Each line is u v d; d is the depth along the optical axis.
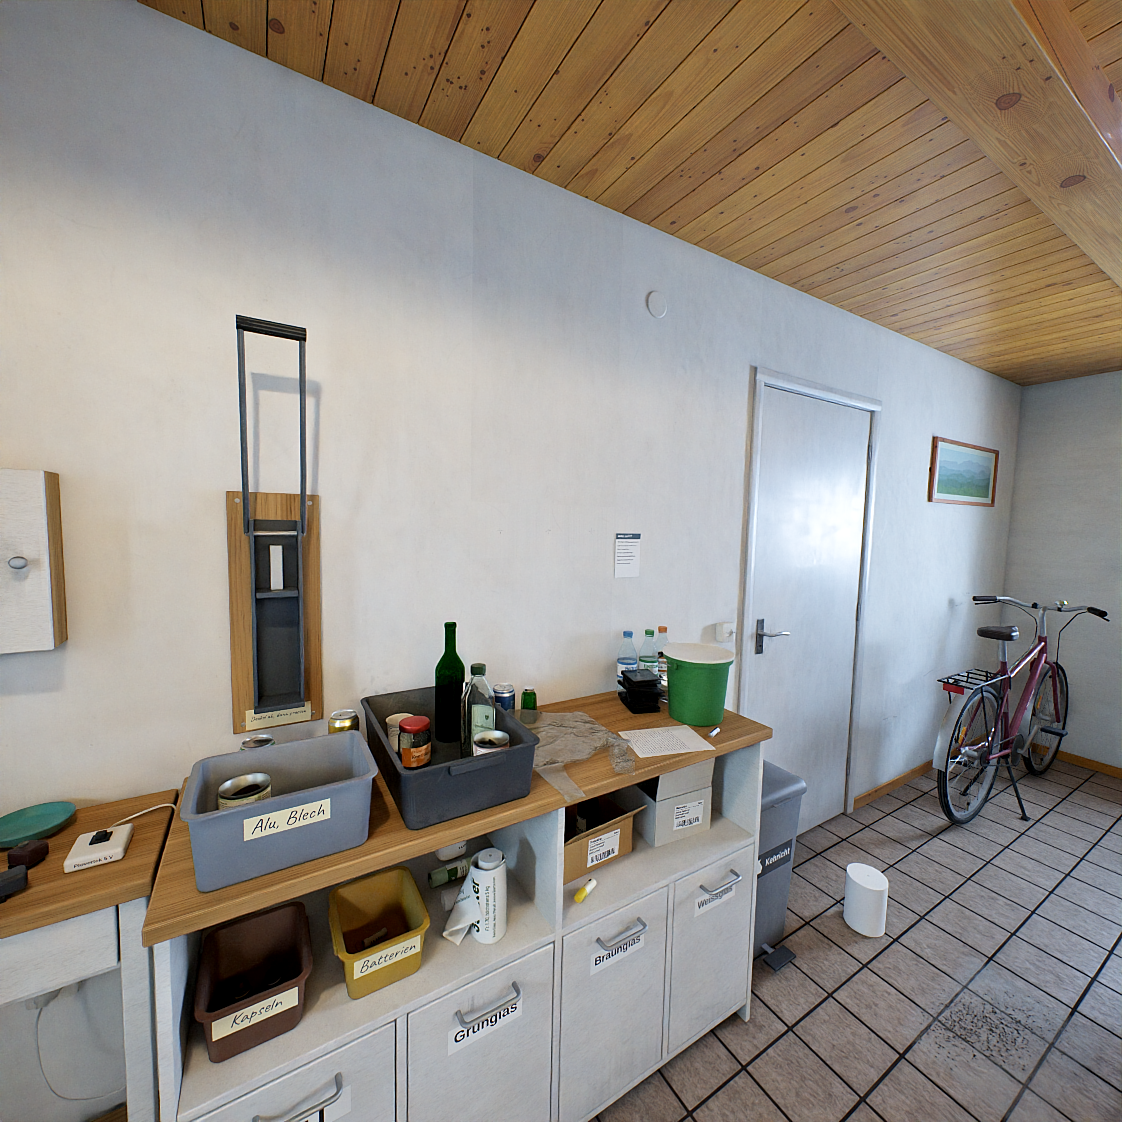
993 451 3.131
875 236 1.653
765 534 2.056
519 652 1.491
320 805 0.815
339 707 1.236
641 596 1.726
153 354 1.001
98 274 0.950
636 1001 1.227
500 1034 1.026
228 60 1.028
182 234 1.010
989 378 3.064
